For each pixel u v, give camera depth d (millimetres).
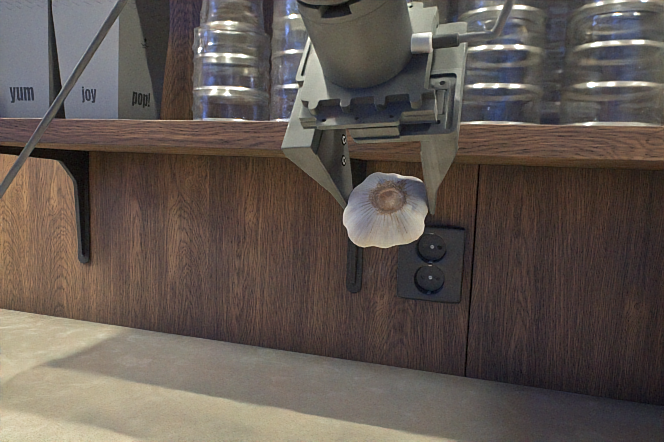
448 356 695
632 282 623
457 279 663
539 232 649
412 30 309
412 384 659
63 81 555
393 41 276
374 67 283
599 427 564
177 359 711
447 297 669
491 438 531
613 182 620
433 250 686
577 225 635
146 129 471
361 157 569
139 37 555
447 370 697
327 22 261
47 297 885
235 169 762
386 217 340
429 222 687
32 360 688
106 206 834
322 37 272
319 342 747
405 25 279
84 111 553
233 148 448
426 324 700
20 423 524
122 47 533
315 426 541
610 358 637
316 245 736
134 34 547
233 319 785
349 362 726
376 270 714
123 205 825
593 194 627
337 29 263
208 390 618
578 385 651
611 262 628
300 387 636
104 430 517
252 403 588
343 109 294
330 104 302
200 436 512
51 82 564
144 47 563
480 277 674
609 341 636
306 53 354
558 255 644
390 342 716
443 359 697
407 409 589
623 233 621
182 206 794
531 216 650
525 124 379
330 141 342
